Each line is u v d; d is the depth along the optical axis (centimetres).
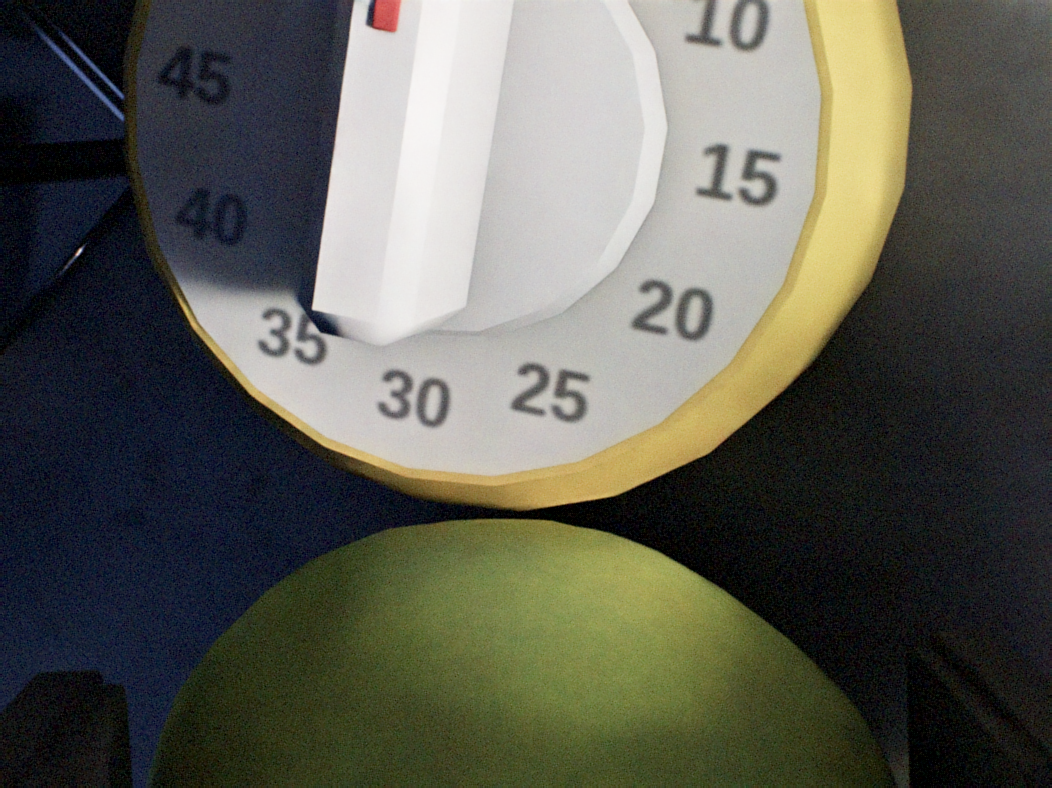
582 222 15.9
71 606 22.1
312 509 21.0
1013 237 18.3
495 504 17.6
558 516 20.1
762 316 16.1
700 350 16.2
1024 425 18.5
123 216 21.0
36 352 21.6
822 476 19.2
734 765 14.4
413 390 17.1
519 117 15.8
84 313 21.4
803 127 15.7
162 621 21.8
